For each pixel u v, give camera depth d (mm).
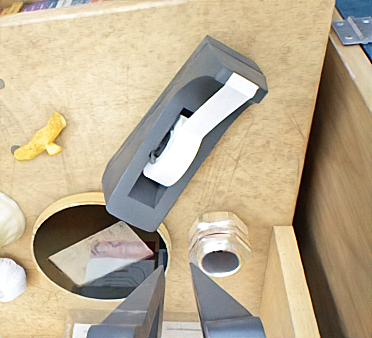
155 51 376
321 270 444
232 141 417
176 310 587
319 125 447
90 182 475
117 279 533
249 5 342
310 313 393
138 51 378
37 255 529
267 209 460
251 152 421
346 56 384
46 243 514
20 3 704
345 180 377
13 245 558
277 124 399
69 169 469
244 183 445
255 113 396
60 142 449
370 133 326
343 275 384
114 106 414
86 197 469
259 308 558
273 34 352
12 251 566
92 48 383
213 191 457
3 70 409
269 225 473
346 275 377
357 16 433
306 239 497
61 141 448
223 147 423
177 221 490
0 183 497
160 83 393
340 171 389
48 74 405
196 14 352
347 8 449
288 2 336
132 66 387
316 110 456
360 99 344
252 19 348
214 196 461
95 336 191
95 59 389
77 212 475
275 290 461
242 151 422
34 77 409
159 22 360
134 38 372
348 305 373
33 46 390
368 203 331
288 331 406
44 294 611
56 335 669
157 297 231
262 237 485
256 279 527
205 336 200
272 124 400
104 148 445
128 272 522
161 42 370
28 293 615
